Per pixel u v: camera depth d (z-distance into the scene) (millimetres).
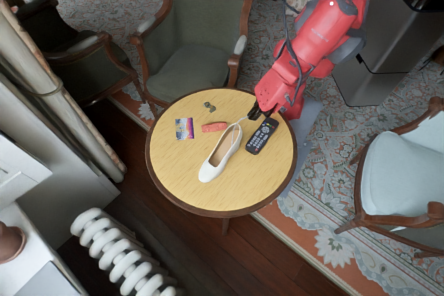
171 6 1401
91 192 1239
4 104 700
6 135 698
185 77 1392
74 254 1274
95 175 1188
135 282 785
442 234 862
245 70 2085
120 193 1462
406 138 1244
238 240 1330
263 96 640
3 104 698
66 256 1268
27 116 771
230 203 833
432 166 1106
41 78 840
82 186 1160
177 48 1598
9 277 694
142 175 1540
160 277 812
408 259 1290
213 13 1441
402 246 1326
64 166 1004
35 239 751
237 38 1374
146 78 1431
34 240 750
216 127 970
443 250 1015
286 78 528
